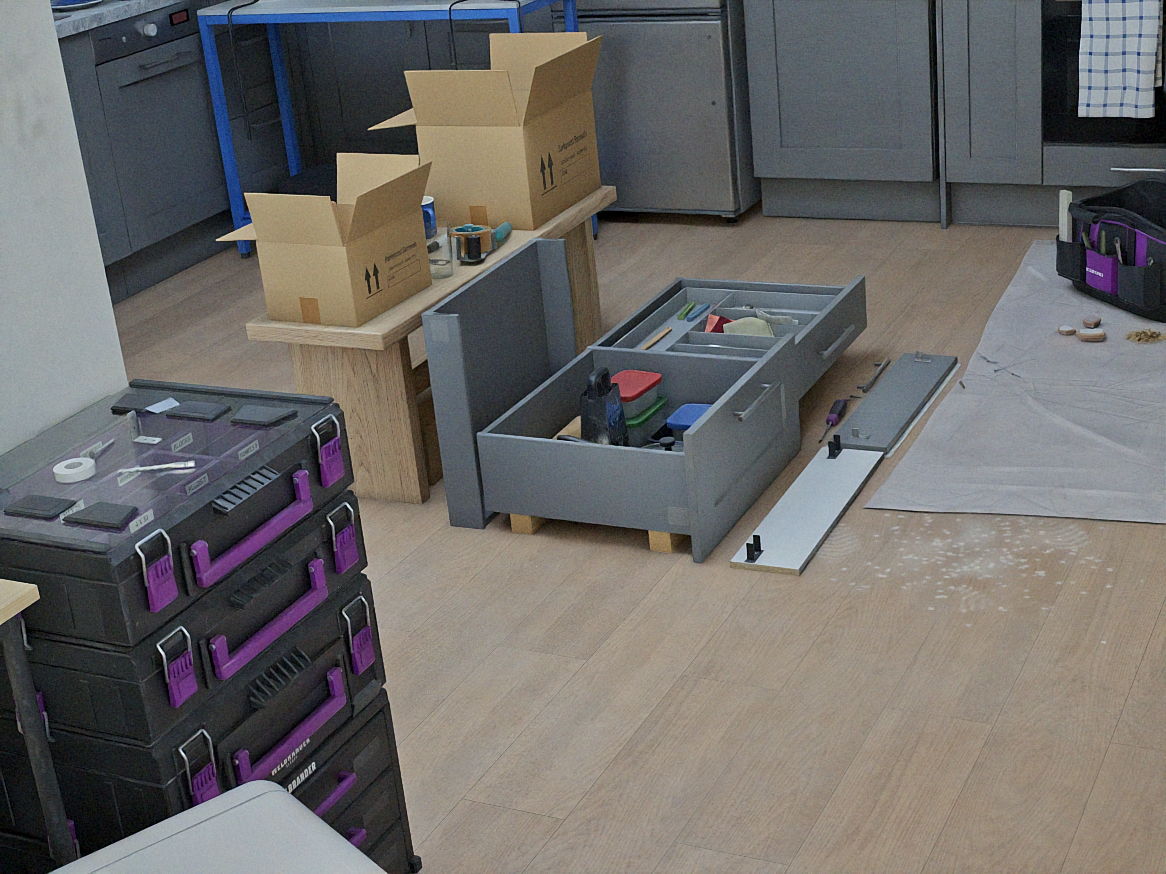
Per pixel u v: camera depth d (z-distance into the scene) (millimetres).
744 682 3204
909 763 2916
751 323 4428
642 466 3654
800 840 2752
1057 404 4219
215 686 2276
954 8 5349
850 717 3062
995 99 5407
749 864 2709
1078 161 5361
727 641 3347
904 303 5015
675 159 5836
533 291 4192
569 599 3565
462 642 3444
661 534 3702
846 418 4286
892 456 4054
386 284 3923
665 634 3395
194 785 2233
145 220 5778
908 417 4191
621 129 5881
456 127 4395
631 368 4211
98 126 5539
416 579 3715
